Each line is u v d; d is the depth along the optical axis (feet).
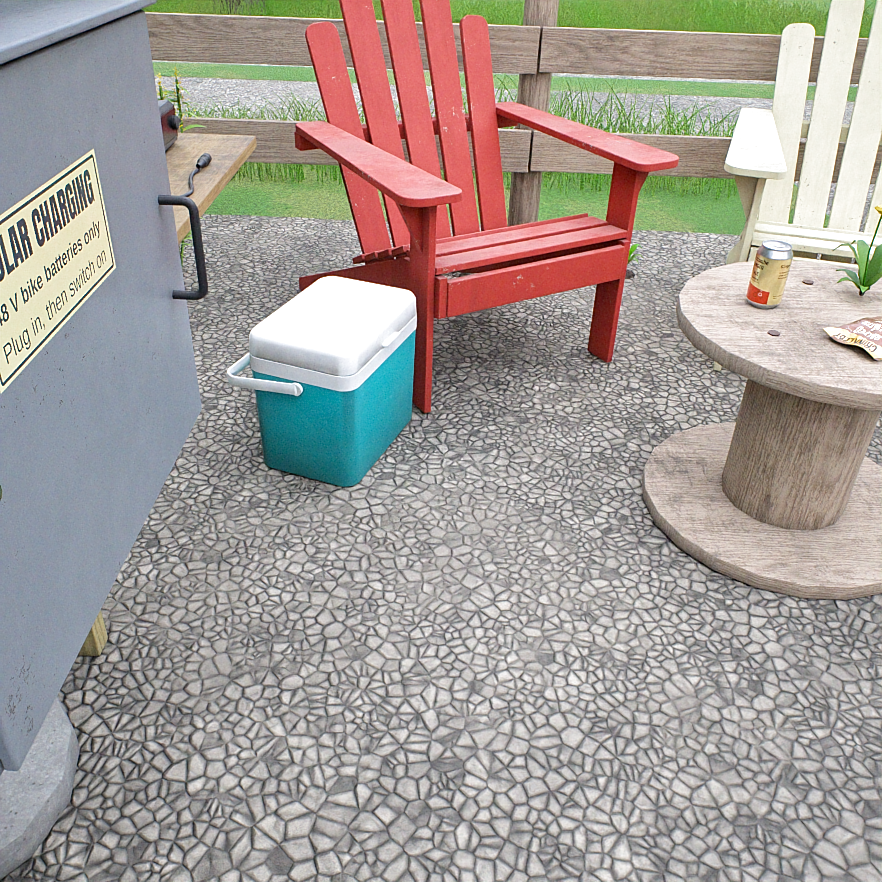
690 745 4.491
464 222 8.358
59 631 2.582
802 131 8.531
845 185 8.428
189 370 3.769
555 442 6.907
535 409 7.329
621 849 4.001
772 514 5.824
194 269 9.673
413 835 4.020
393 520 5.984
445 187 6.145
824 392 4.683
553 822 4.106
